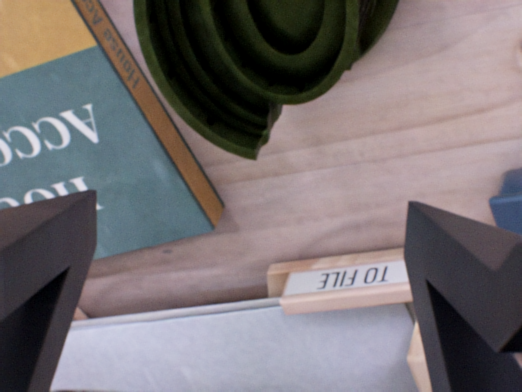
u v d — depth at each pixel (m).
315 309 0.512
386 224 0.513
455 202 0.498
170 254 0.554
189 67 0.423
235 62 0.425
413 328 0.521
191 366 0.570
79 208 0.216
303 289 0.514
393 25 0.457
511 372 0.198
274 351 0.550
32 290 0.191
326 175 0.506
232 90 0.431
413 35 0.458
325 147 0.498
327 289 0.509
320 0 0.419
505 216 0.469
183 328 0.556
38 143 0.513
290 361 0.552
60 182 0.523
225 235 0.539
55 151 0.513
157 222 0.522
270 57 0.430
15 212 0.202
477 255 0.182
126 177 0.512
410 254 0.224
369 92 0.477
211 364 0.566
